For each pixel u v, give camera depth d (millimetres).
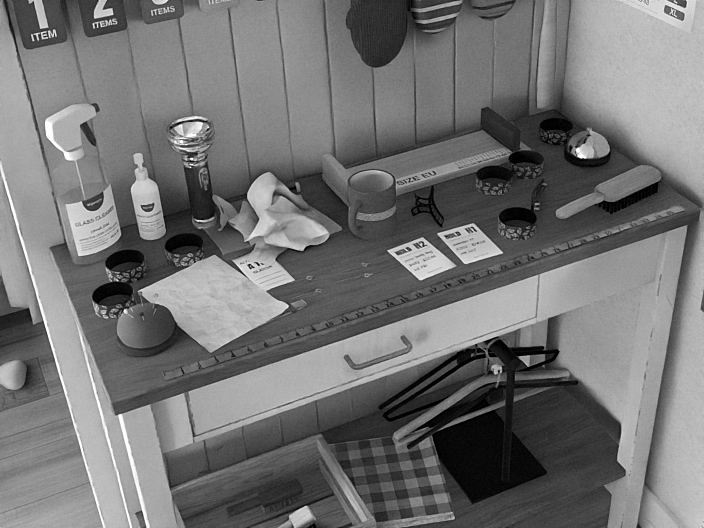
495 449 2155
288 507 2051
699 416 1956
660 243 1772
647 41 1781
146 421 1463
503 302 1673
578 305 1762
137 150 1720
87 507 2379
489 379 2030
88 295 1608
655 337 1886
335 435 2224
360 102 1863
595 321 2207
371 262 1644
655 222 1699
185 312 1558
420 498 2062
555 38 1907
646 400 1979
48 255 1744
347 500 2015
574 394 2386
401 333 1608
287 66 1760
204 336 1507
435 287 1577
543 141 1942
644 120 1852
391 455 2164
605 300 2146
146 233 1720
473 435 2192
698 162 1749
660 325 1873
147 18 1562
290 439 2240
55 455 2524
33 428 2607
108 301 1592
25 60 1561
